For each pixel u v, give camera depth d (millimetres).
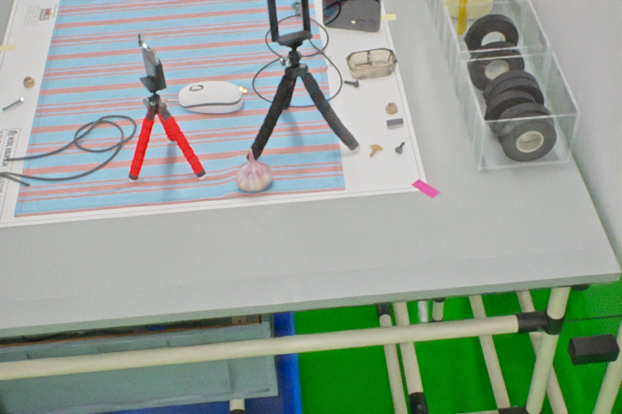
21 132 1584
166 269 1353
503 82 1491
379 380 2294
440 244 1369
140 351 1480
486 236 1377
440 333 1491
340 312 2449
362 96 1621
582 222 1390
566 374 2287
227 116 1594
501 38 1647
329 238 1385
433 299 2298
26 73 1703
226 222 1416
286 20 1794
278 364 2133
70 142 1546
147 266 1358
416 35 1746
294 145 1534
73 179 1495
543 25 1657
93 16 1827
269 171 1444
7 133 1583
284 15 1806
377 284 1319
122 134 1562
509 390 2260
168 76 1680
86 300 1317
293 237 1389
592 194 1471
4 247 1396
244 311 1307
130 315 1295
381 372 2310
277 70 1681
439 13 1795
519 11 1809
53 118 1607
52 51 1748
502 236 1376
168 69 1695
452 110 1586
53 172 1508
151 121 1422
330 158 1508
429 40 1733
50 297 1323
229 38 1758
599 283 2487
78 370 1472
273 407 2052
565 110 1572
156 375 1666
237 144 1541
